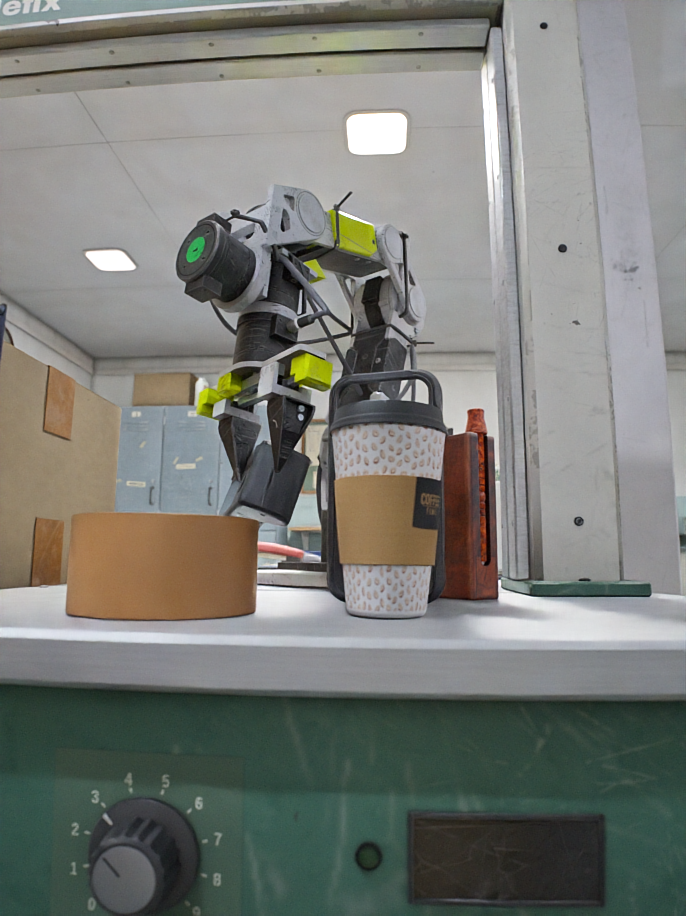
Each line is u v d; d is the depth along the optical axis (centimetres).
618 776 22.0
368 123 207.6
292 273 53.1
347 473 30.7
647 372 99.8
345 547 30.6
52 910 22.5
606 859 21.6
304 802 22.6
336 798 22.6
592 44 110.5
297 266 55.0
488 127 60.6
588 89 109.0
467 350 443.2
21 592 44.2
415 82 189.3
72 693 23.8
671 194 245.4
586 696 21.5
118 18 59.2
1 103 196.5
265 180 242.3
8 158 225.8
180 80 65.7
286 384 50.2
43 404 52.8
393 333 68.9
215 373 457.9
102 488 64.5
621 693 21.4
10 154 223.4
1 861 22.9
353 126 209.2
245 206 261.0
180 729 23.3
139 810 22.5
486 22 58.2
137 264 314.0
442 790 22.4
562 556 47.8
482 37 59.6
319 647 22.4
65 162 229.2
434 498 30.6
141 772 23.1
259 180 242.3
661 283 327.8
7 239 286.6
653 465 97.2
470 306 364.8
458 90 192.3
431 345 433.8
